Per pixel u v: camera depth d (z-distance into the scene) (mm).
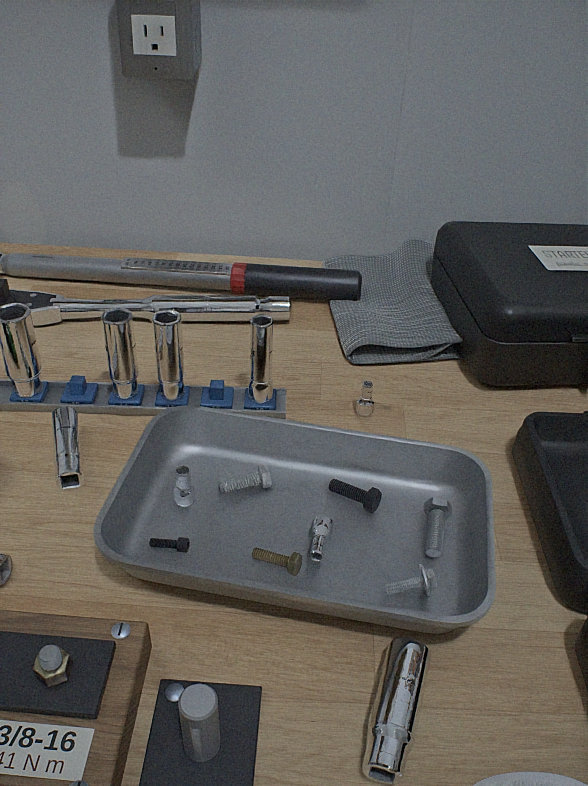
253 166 646
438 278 589
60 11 571
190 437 449
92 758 282
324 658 348
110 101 616
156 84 605
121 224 688
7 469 440
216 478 433
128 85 607
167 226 687
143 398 496
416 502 424
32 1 567
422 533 405
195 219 681
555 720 326
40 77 605
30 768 277
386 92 600
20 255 619
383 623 348
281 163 643
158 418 433
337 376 533
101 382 501
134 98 613
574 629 366
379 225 676
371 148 631
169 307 567
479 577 360
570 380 523
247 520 408
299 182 654
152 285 627
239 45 583
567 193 646
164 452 441
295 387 520
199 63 578
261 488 428
